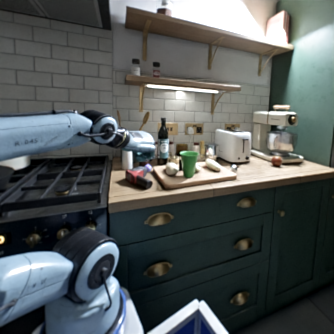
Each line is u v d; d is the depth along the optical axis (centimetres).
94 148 114.3
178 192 72.7
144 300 76.1
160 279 78.9
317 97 123.7
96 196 64.5
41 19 98.0
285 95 147.4
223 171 93.4
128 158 95.6
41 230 57.2
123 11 113.1
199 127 139.2
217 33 116.3
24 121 32.6
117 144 51.2
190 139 135.9
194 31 114.8
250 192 91.6
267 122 133.6
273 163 112.6
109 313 45.8
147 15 98.2
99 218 63.3
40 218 56.8
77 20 97.5
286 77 146.5
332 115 115.1
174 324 48.1
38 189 73.5
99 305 43.7
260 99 159.4
